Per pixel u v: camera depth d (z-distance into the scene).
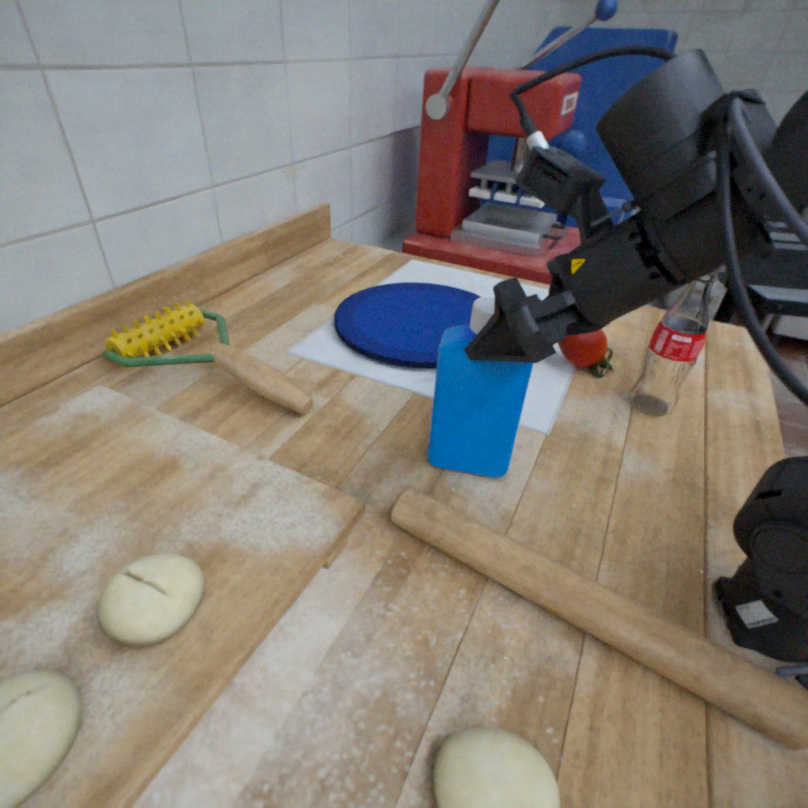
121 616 0.316
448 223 1.159
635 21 2.664
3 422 0.537
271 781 0.294
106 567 0.372
